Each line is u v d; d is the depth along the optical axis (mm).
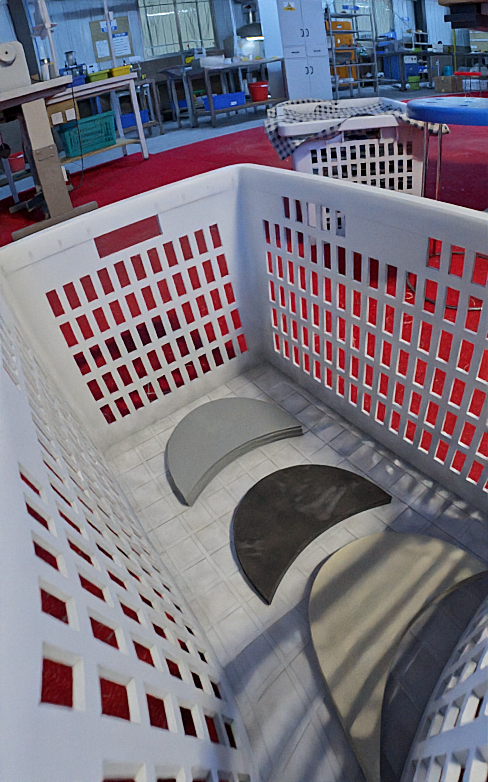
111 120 3180
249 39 7477
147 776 153
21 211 2494
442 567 392
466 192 1623
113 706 332
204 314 1031
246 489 566
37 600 137
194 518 524
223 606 402
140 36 6304
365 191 481
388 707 308
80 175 3297
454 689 232
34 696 114
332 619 360
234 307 757
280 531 479
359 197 489
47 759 112
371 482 531
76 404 602
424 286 454
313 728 303
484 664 198
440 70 11690
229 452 606
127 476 598
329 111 1676
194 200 653
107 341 968
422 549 419
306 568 441
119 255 598
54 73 1861
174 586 408
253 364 820
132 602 239
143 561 360
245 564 438
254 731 306
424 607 357
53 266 537
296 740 299
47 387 495
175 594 384
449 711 217
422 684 317
